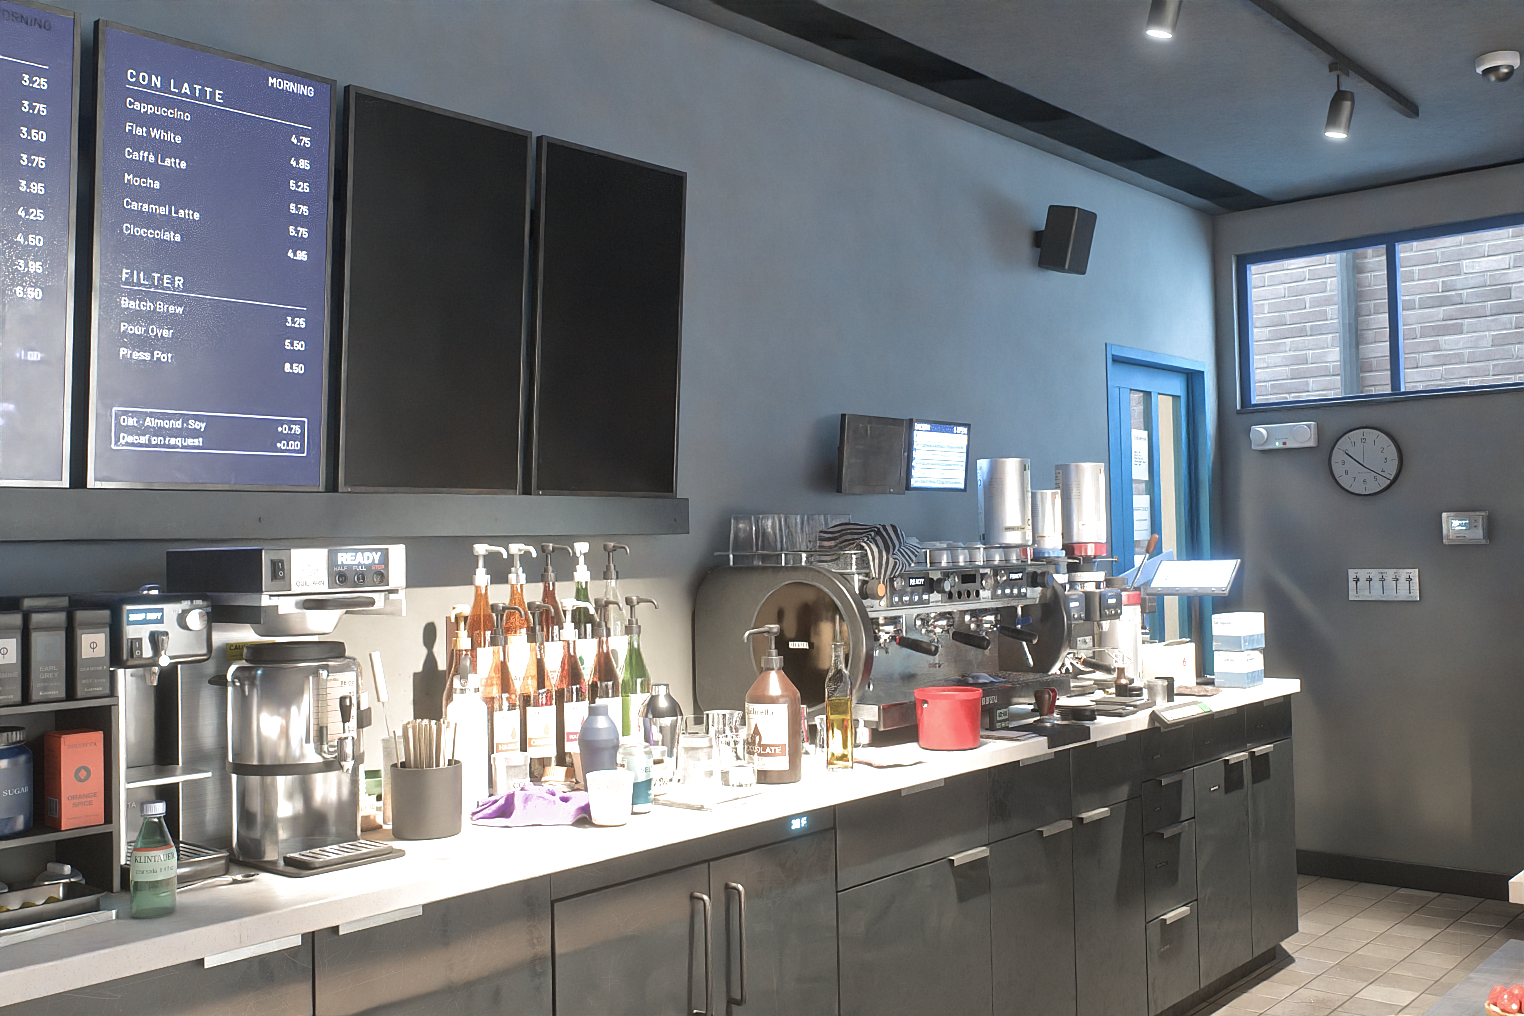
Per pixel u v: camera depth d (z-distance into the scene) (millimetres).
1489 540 5522
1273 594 6068
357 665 2312
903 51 4082
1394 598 5742
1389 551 5763
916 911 3105
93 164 2452
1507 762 5472
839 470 3979
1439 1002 1855
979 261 4803
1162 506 6399
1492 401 5521
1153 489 5887
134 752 2273
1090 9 3788
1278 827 4637
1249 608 6135
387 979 2099
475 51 3231
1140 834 3908
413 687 3043
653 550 3597
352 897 2025
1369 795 5803
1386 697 5764
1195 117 4783
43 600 2096
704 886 2610
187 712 2316
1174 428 6123
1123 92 4499
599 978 2410
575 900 2376
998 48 4074
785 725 2881
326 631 2296
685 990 2563
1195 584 4682
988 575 3809
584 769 2747
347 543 2935
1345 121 4158
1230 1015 4229
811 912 2837
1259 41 4059
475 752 2634
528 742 2897
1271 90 4509
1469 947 4867
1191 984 4112
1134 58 4182
